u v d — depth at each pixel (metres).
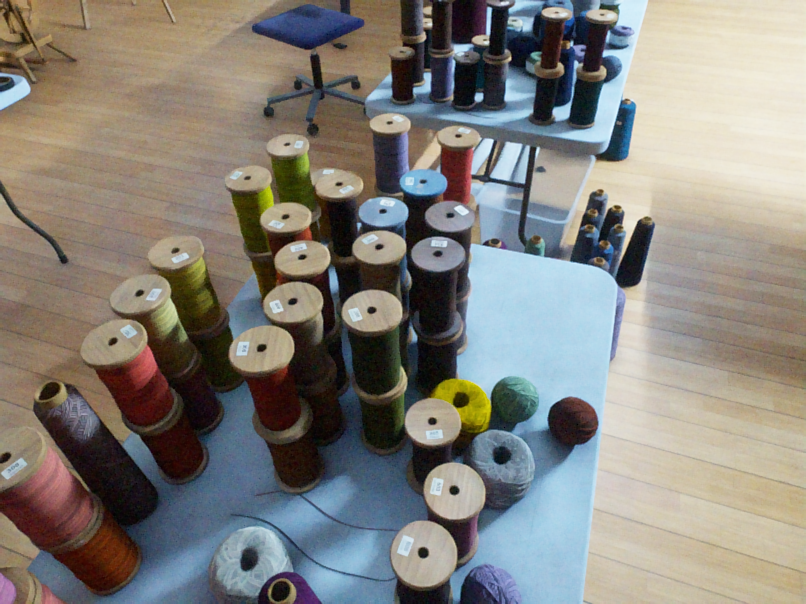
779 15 4.247
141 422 0.803
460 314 1.017
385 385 0.824
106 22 4.538
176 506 0.893
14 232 2.634
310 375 0.837
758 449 1.755
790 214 2.568
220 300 2.280
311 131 3.166
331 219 1.005
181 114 3.405
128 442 0.976
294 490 0.895
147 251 2.510
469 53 1.713
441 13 1.640
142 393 0.768
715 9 4.369
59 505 0.661
